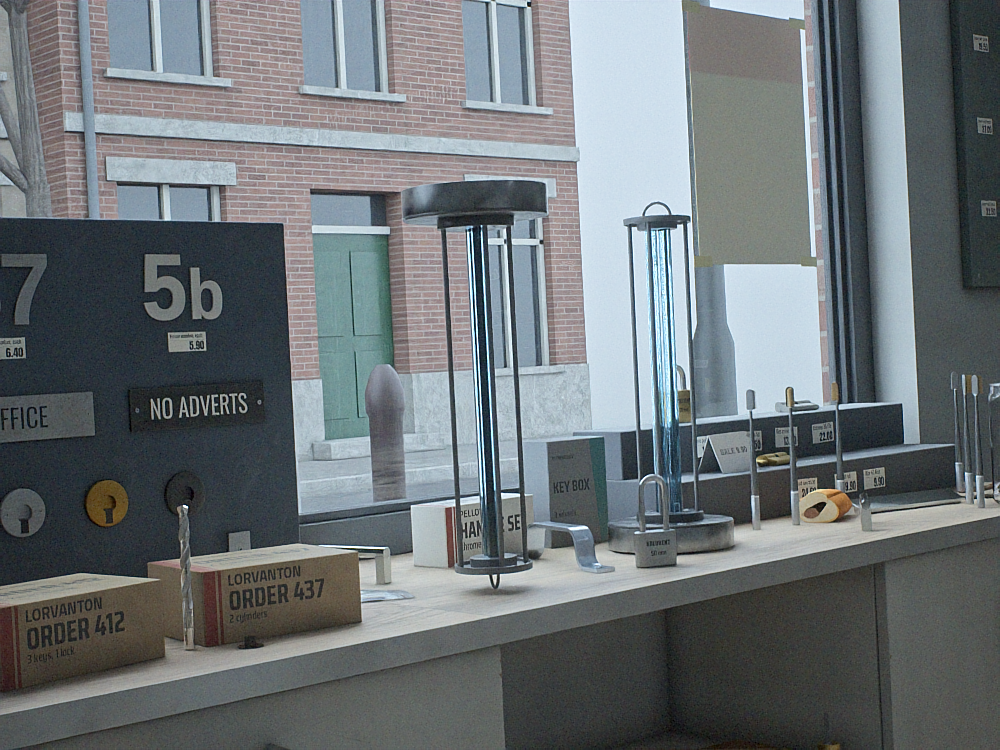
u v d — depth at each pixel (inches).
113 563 70.79
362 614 65.01
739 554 77.43
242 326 75.62
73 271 69.87
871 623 82.06
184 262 73.61
